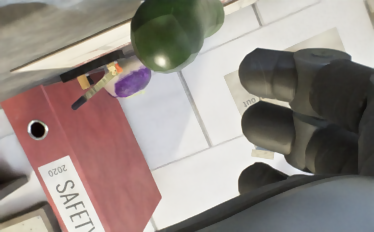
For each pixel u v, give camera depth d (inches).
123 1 11.69
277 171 5.73
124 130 36.93
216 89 38.15
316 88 4.50
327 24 35.87
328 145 4.89
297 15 36.05
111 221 28.75
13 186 39.94
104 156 31.42
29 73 18.82
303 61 4.63
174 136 39.53
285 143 5.36
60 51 15.39
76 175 27.80
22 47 12.15
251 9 36.46
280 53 4.96
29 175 42.35
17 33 10.16
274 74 4.86
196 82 38.28
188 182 40.17
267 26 36.54
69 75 25.53
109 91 33.12
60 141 27.52
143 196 35.39
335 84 4.30
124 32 17.63
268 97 5.08
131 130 38.48
